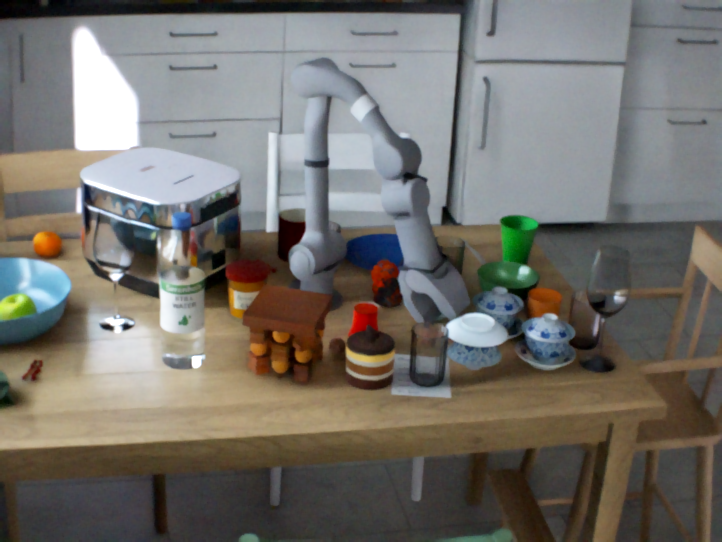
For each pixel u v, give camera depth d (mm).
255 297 2211
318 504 3133
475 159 4599
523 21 4407
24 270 2399
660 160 4868
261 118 4474
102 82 4291
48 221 2998
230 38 4323
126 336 2313
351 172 4636
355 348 2161
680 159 4885
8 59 4180
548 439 2219
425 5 4380
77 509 3042
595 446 2437
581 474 2489
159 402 2104
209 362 2241
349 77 2261
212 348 2290
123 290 2491
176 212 2349
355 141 3181
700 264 2619
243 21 4307
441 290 2280
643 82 4708
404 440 2153
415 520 3091
